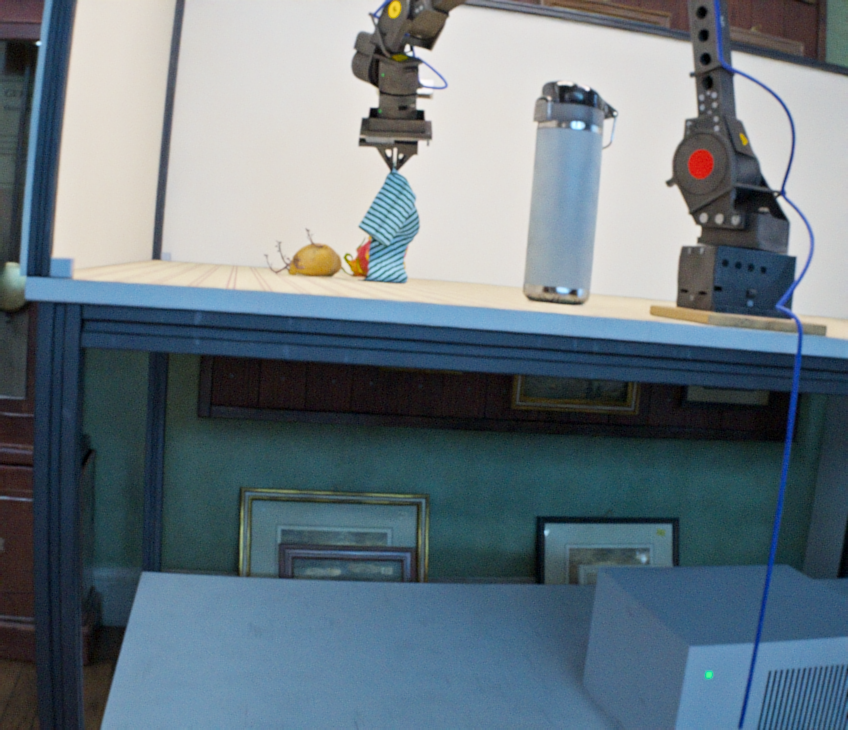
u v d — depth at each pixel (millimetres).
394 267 1479
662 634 1364
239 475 2351
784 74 2229
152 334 839
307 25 2028
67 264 806
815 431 2661
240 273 1393
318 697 1534
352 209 2093
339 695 1549
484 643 1831
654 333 903
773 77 2224
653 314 1052
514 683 1650
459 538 2481
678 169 1006
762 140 2237
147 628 1743
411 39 1366
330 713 1480
